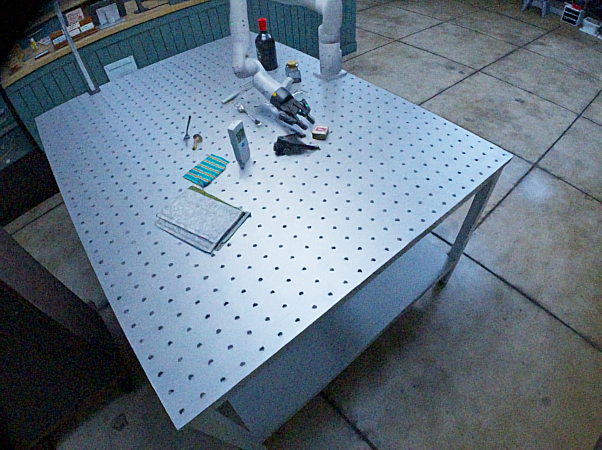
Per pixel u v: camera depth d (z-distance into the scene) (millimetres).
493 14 4534
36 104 1849
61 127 1326
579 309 1661
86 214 990
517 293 1733
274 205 990
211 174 1072
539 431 1322
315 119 1263
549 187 2224
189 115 1313
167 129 1257
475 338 1591
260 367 716
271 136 1202
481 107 2854
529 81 3191
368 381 1484
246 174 1077
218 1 2291
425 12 4487
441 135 1187
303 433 1359
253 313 777
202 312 781
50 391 1099
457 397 1429
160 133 1243
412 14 4420
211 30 2411
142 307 791
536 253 1887
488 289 1753
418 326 1637
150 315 778
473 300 1716
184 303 797
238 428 961
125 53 2079
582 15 4414
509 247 1917
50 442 1305
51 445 1298
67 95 1966
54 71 1819
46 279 1125
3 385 923
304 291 810
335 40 1338
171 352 722
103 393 1453
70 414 1240
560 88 3124
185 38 2307
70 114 1391
